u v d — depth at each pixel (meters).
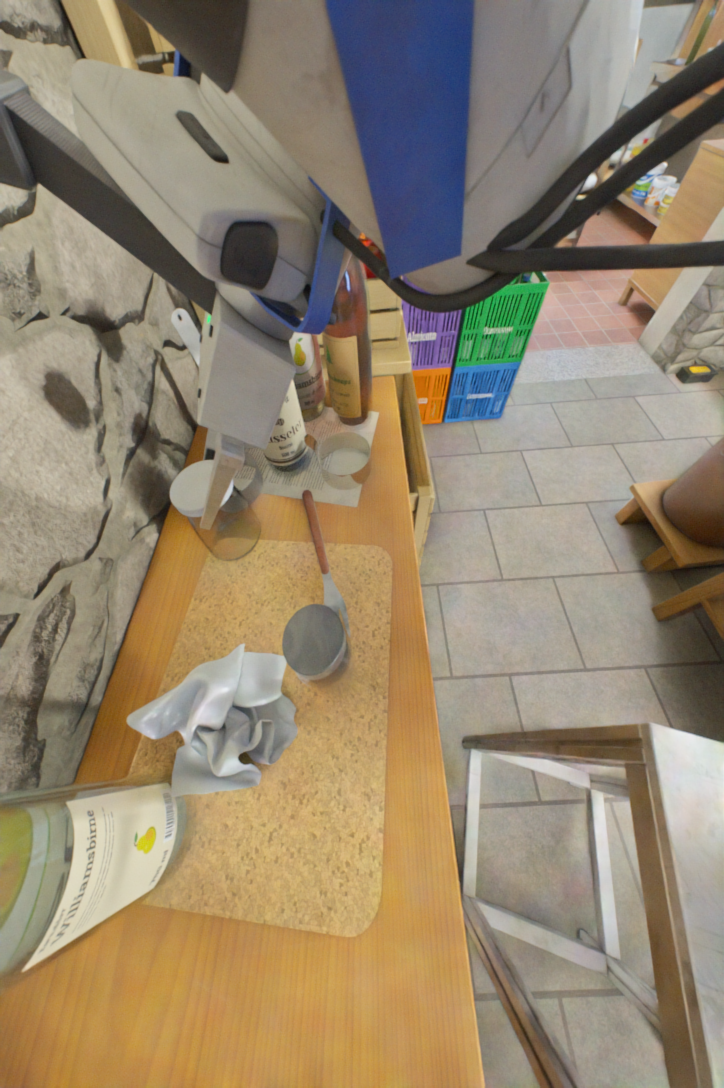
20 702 0.226
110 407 0.318
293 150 0.081
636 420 1.864
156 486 0.381
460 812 1.021
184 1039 0.188
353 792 0.240
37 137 0.120
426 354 1.588
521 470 1.720
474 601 1.368
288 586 0.328
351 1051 0.183
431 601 1.379
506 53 0.064
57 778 0.249
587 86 0.077
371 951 0.201
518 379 2.114
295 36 0.055
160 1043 0.188
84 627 0.278
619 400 1.959
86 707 0.276
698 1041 0.241
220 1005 0.194
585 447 1.779
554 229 0.098
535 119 0.076
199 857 0.226
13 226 0.237
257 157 0.124
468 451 1.812
